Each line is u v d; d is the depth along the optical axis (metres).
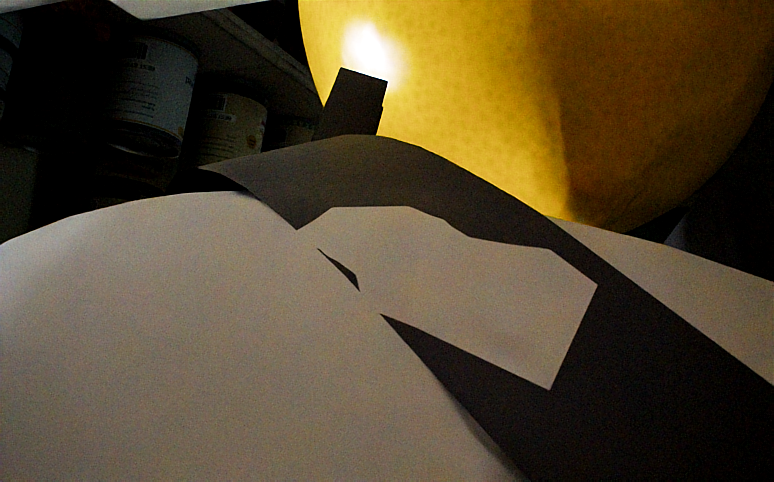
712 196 0.060
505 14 0.069
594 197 0.071
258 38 0.661
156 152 0.687
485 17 0.069
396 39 0.075
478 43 0.070
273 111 0.811
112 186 0.767
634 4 0.068
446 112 0.074
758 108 0.084
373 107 0.055
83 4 0.557
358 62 0.080
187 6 0.250
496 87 0.071
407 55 0.074
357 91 0.056
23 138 0.705
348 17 0.079
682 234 0.063
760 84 0.079
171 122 0.639
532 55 0.069
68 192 0.849
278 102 0.780
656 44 0.068
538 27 0.068
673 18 0.068
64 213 0.845
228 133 0.715
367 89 0.057
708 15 0.070
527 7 0.068
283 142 0.811
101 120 0.630
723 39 0.071
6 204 0.784
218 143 0.712
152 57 0.632
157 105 0.629
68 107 0.693
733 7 0.071
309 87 0.729
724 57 0.072
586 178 0.070
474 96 0.072
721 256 0.056
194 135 0.721
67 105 0.693
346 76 0.057
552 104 0.070
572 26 0.068
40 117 0.680
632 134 0.071
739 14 0.072
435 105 0.075
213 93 0.723
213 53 0.675
